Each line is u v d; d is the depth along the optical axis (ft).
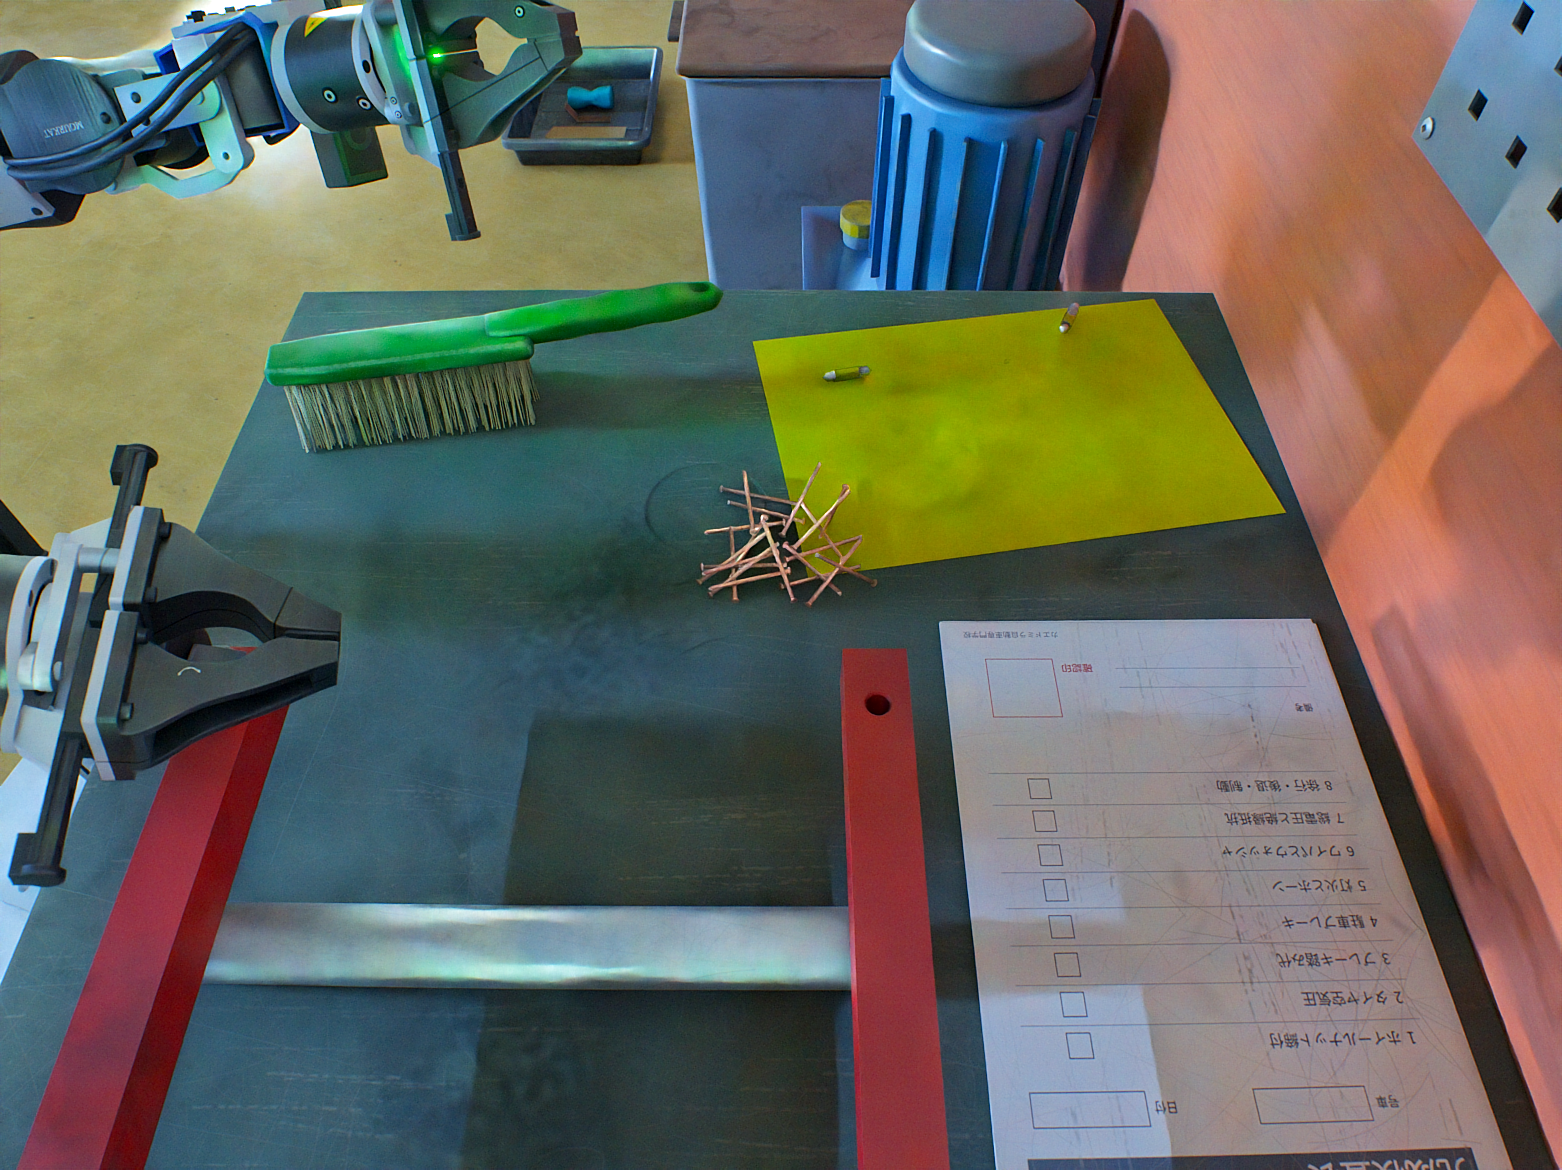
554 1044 1.456
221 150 1.710
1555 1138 1.349
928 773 1.718
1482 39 1.424
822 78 4.733
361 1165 1.358
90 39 8.974
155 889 1.371
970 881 1.593
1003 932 1.544
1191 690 1.803
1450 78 1.499
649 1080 1.427
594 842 1.642
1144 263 2.987
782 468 2.141
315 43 1.606
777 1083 1.426
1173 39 2.740
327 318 2.439
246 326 6.496
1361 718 1.782
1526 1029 1.413
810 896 1.590
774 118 4.921
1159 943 1.533
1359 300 1.858
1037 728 1.757
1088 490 2.105
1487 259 1.507
